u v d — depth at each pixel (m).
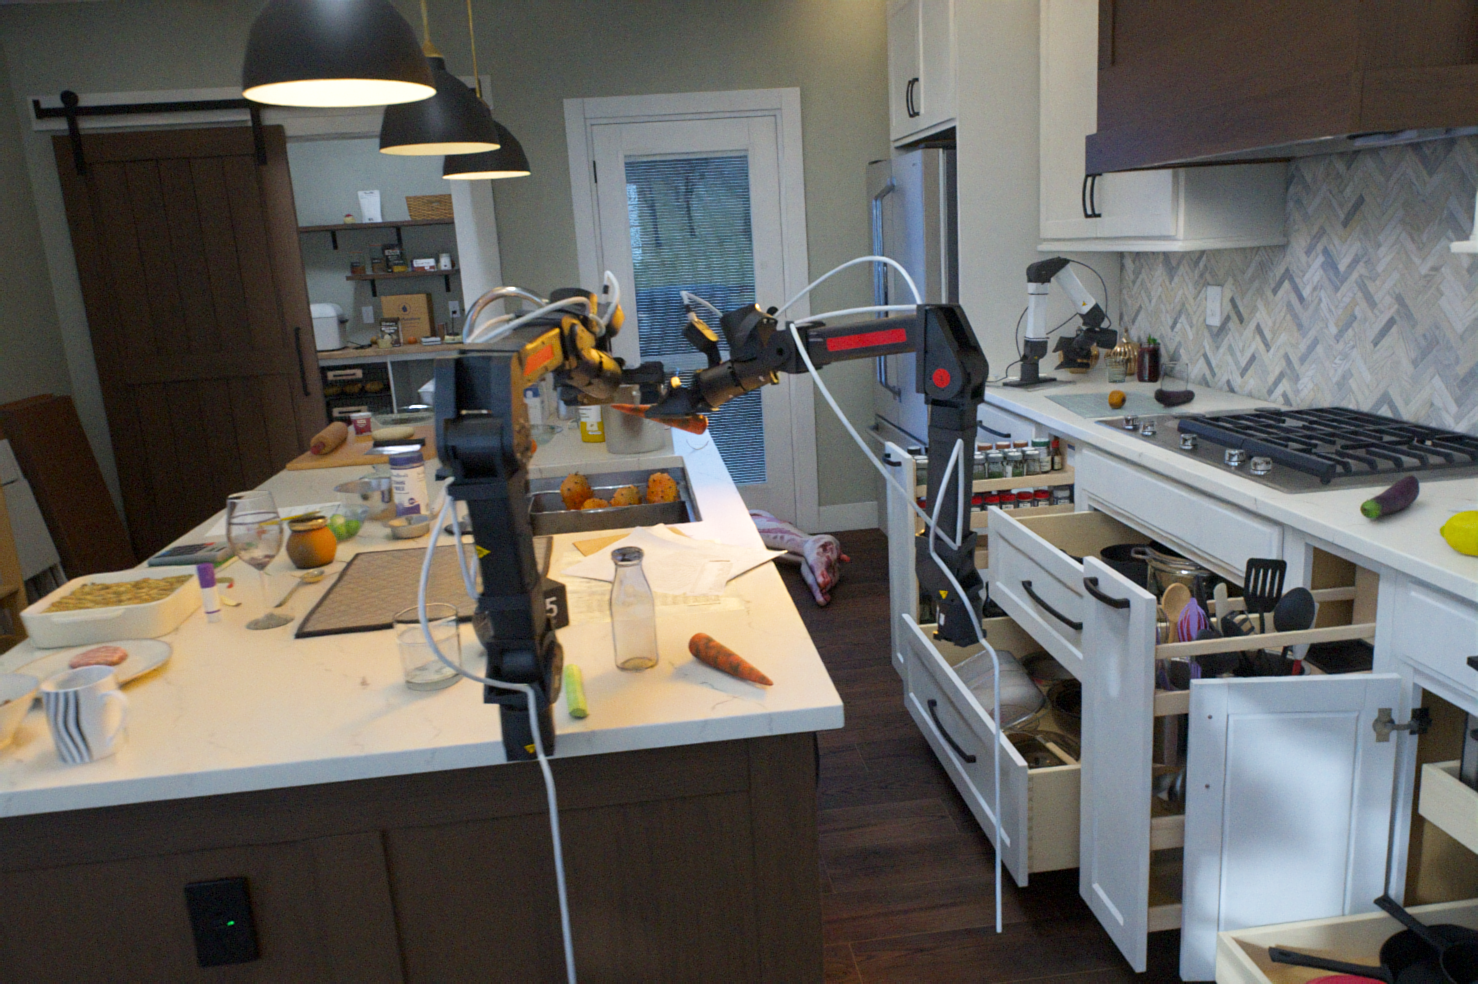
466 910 1.362
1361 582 2.069
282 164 4.802
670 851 1.375
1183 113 2.430
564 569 1.940
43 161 4.755
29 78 4.677
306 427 5.064
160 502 5.076
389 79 1.519
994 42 3.823
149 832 1.284
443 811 1.320
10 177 4.607
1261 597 2.057
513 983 1.392
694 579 1.827
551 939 1.384
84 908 1.304
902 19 4.461
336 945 1.343
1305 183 2.926
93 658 1.565
